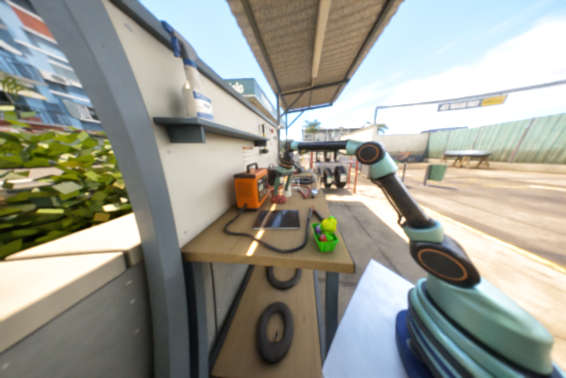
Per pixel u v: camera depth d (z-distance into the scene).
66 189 0.493
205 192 0.591
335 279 0.448
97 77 0.297
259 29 1.076
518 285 1.335
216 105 0.665
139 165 0.334
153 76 0.408
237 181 0.706
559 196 3.454
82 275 0.323
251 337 0.739
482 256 1.583
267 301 0.878
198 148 0.552
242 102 0.910
